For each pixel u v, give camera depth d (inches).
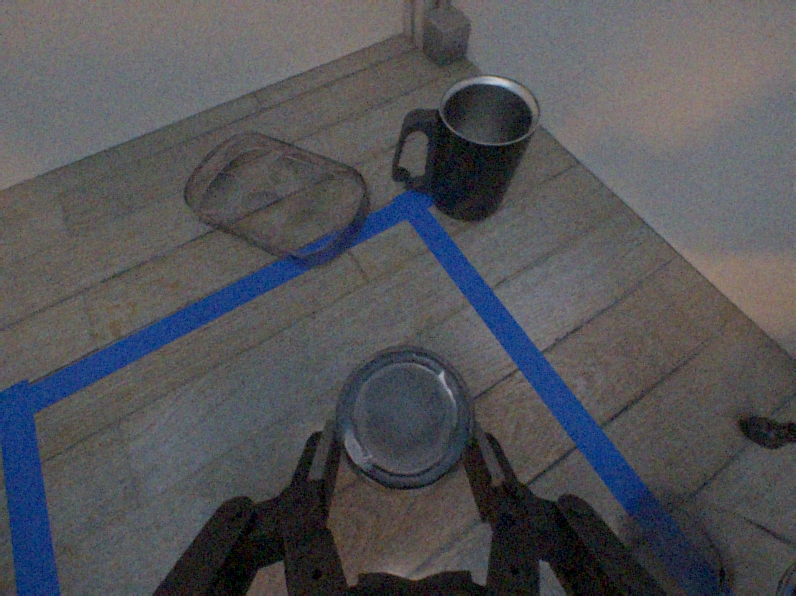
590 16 8.82
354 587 2.99
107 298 9.62
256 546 3.59
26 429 8.24
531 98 8.10
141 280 9.84
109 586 7.03
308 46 12.71
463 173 8.48
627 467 7.82
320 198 10.97
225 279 9.83
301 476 4.41
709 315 9.28
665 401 8.39
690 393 8.47
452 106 8.72
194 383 8.66
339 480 7.76
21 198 11.06
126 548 7.28
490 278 9.78
